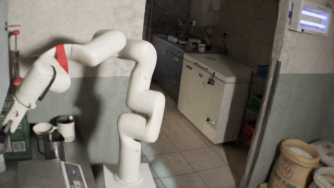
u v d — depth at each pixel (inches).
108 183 46.04
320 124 106.13
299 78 89.58
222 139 132.92
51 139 49.52
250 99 131.55
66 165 46.23
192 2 204.48
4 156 46.01
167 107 169.66
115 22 58.36
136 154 45.43
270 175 102.35
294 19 76.19
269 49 136.72
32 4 49.29
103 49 36.72
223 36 172.15
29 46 51.99
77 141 58.25
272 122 90.98
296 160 83.74
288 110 92.67
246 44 152.87
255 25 144.97
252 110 124.48
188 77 151.97
